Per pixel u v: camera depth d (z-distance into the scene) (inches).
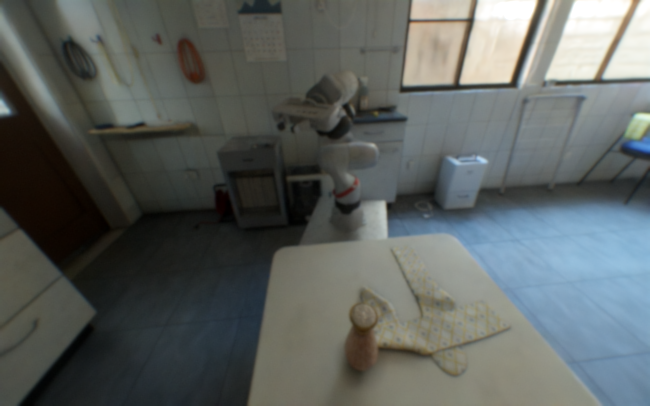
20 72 57.58
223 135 77.69
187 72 66.37
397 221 81.25
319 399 15.52
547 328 47.62
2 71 55.95
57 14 58.53
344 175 36.25
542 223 78.06
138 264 66.53
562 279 58.07
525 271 60.58
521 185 100.93
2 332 33.90
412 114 80.37
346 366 17.18
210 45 64.86
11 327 34.91
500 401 15.18
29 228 59.38
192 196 88.05
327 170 35.94
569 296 53.88
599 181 103.31
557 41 73.11
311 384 16.27
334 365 17.26
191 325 50.24
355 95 75.35
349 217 39.97
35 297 38.39
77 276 63.28
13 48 55.12
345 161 34.70
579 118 87.40
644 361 42.02
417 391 15.76
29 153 60.53
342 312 20.94
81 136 67.34
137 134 74.86
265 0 60.96
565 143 88.98
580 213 82.47
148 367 43.34
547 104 83.34
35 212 60.89
